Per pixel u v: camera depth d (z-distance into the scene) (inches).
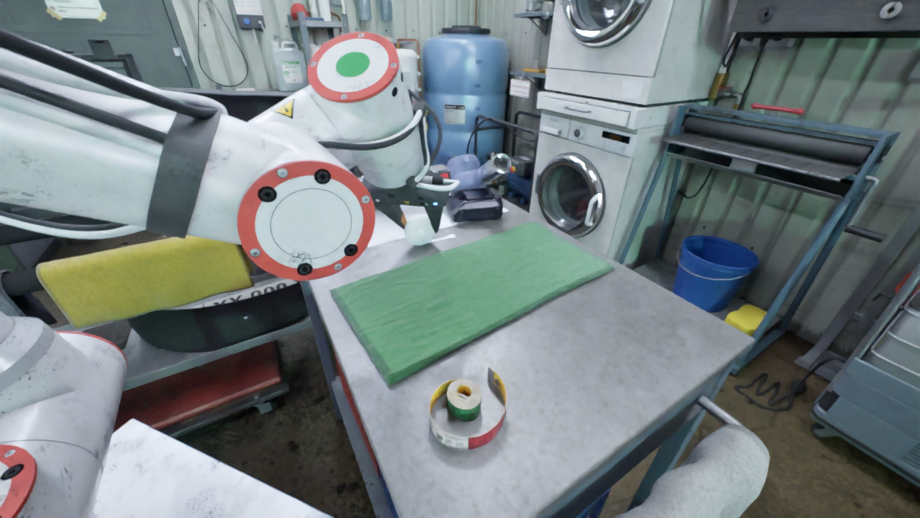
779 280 64.89
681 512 12.45
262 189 7.59
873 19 39.67
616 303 19.10
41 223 11.18
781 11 45.81
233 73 90.55
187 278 36.97
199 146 6.81
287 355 58.67
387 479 11.31
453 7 111.68
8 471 9.62
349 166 13.12
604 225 69.64
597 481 14.02
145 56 81.11
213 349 43.72
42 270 31.01
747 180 65.16
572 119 73.51
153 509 16.10
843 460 45.20
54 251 84.10
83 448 11.91
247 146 7.79
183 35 82.73
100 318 34.45
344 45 12.23
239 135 7.79
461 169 29.06
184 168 6.72
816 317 61.65
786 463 44.75
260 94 39.50
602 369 15.21
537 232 25.18
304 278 9.02
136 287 34.99
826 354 59.27
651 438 15.76
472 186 28.97
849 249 56.22
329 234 8.86
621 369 15.23
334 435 46.97
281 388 48.74
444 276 20.60
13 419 11.22
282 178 7.72
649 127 60.12
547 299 19.00
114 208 6.81
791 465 44.55
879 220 52.40
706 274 59.54
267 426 47.88
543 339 16.69
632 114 57.29
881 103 49.42
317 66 11.93
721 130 55.64
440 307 18.24
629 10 53.23
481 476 11.39
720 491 13.45
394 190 17.57
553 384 14.50
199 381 48.44
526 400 13.84
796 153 49.56
